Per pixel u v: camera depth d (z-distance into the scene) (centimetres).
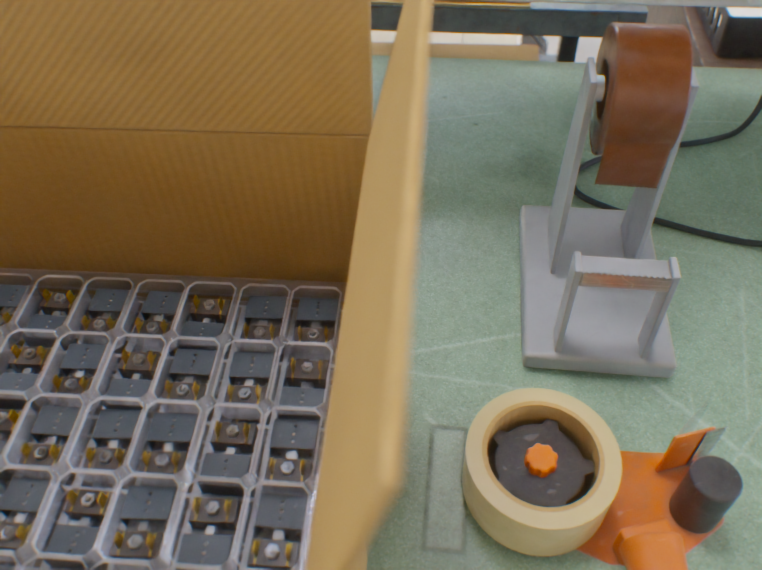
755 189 72.3
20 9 38.9
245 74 40.2
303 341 48.1
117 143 44.0
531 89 85.1
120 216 48.8
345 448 20.3
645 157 49.3
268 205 46.9
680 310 62.2
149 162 44.9
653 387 57.1
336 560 17.2
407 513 50.7
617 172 50.6
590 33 91.0
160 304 50.7
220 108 41.7
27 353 47.6
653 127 47.2
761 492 51.0
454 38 248.1
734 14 107.6
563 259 63.7
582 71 87.3
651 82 45.9
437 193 73.3
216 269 52.3
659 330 58.1
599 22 89.8
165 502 40.8
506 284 64.8
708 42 103.7
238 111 41.7
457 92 85.1
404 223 17.8
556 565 48.0
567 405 50.3
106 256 52.1
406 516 50.6
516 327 61.5
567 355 56.8
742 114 80.6
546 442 49.9
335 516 19.3
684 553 44.8
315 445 43.0
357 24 37.9
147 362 47.3
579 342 57.6
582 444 50.5
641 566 44.1
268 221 48.1
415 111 20.8
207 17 38.4
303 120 41.7
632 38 46.7
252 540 39.1
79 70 40.9
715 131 78.7
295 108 41.3
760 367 58.0
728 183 73.0
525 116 81.6
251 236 49.3
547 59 147.2
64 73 41.1
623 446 53.7
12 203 48.7
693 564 47.8
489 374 58.4
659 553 44.1
